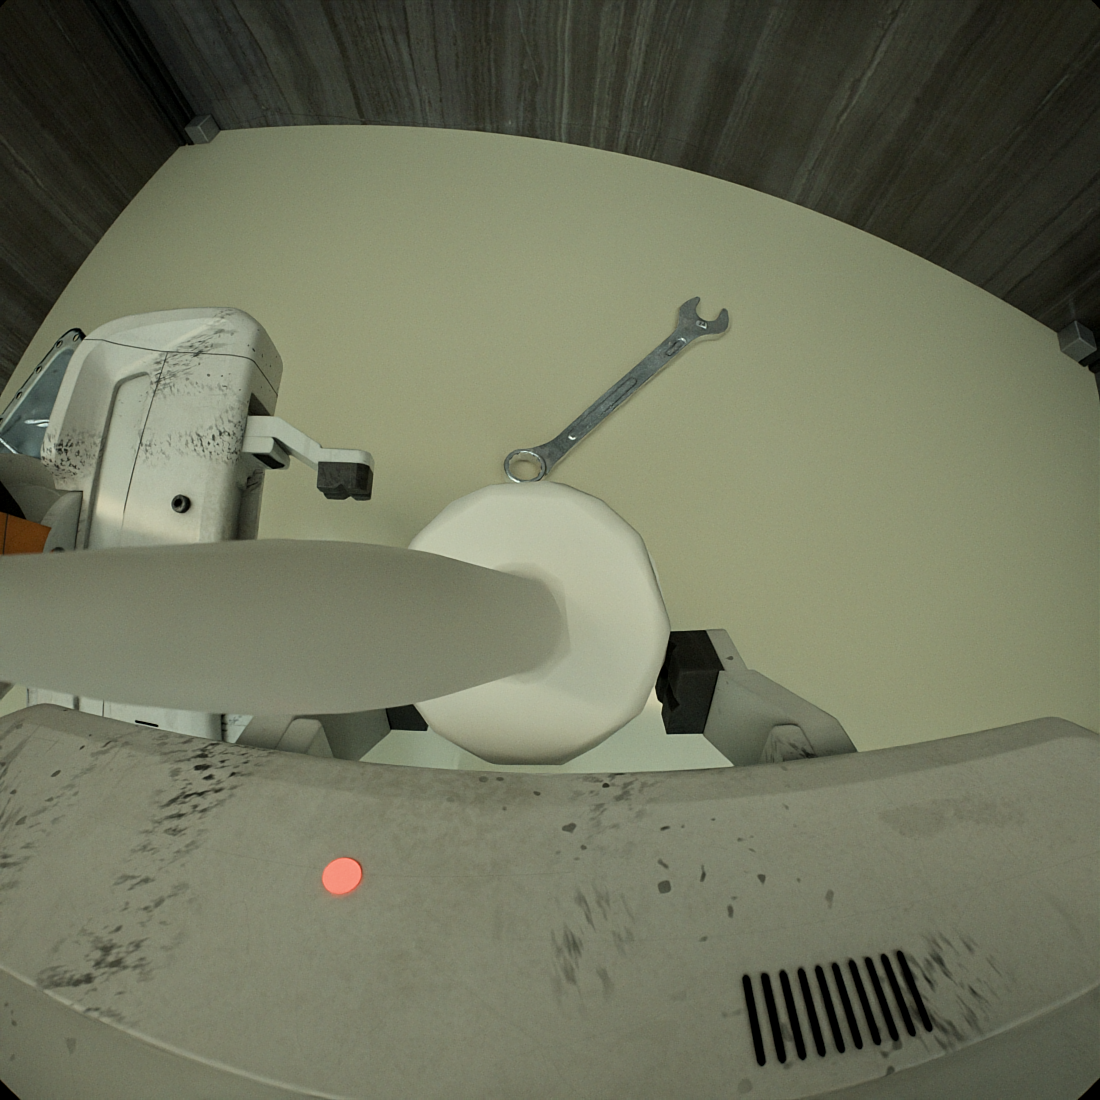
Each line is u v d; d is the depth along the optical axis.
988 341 0.442
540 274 0.452
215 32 0.387
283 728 0.069
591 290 0.446
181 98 0.486
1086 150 0.250
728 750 0.088
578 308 0.440
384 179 0.498
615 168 0.496
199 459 0.134
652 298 0.444
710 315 0.439
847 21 0.267
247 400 0.145
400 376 0.424
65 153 0.391
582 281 0.449
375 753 0.347
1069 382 0.432
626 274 0.451
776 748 0.067
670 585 0.377
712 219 0.474
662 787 0.053
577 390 0.418
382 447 0.407
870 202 0.438
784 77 0.344
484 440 0.407
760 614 0.370
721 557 0.382
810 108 0.365
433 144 0.515
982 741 0.053
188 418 0.135
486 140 0.514
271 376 0.164
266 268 0.466
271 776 0.051
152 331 0.131
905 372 0.427
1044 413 0.419
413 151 0.512
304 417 0.416
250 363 0.144
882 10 0.245
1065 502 0.392
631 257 0.457
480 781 0.054
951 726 0.342
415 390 0.420
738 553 0.382
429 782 0.054
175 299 0.462
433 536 0.080
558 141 0.510
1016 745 0.051
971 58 0.243
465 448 0.406
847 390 0.420
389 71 0.445
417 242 0.467
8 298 0.407
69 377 0.118
